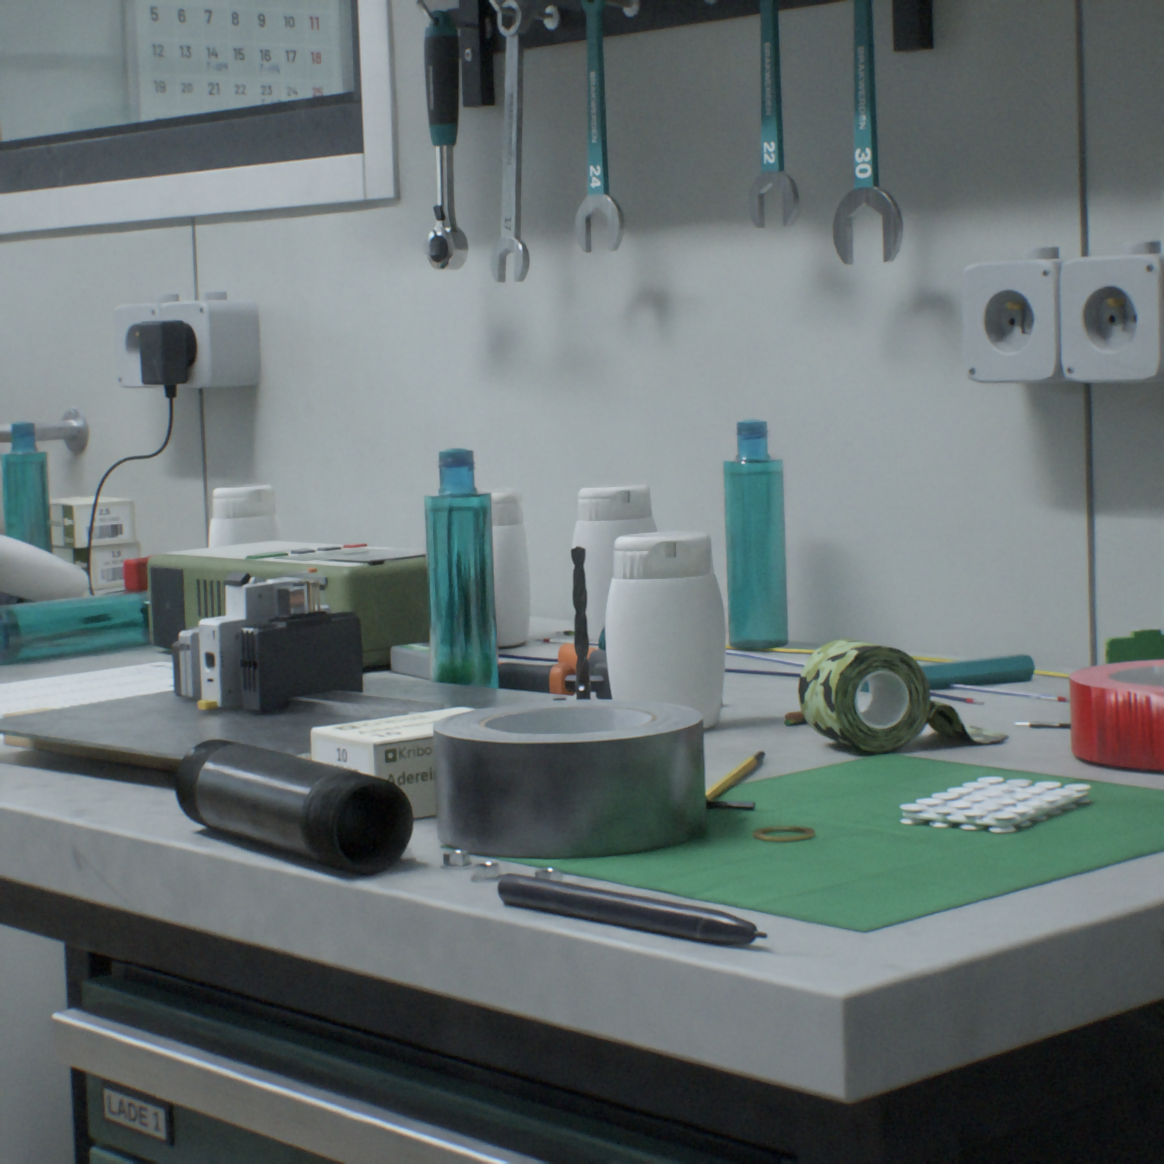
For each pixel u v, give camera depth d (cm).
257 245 233.9
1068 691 158.3
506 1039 114.4
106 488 255.4
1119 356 159.1
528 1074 113.4
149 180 244.7
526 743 114.7
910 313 178.3
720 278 191.4
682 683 147.2
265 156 235.4
